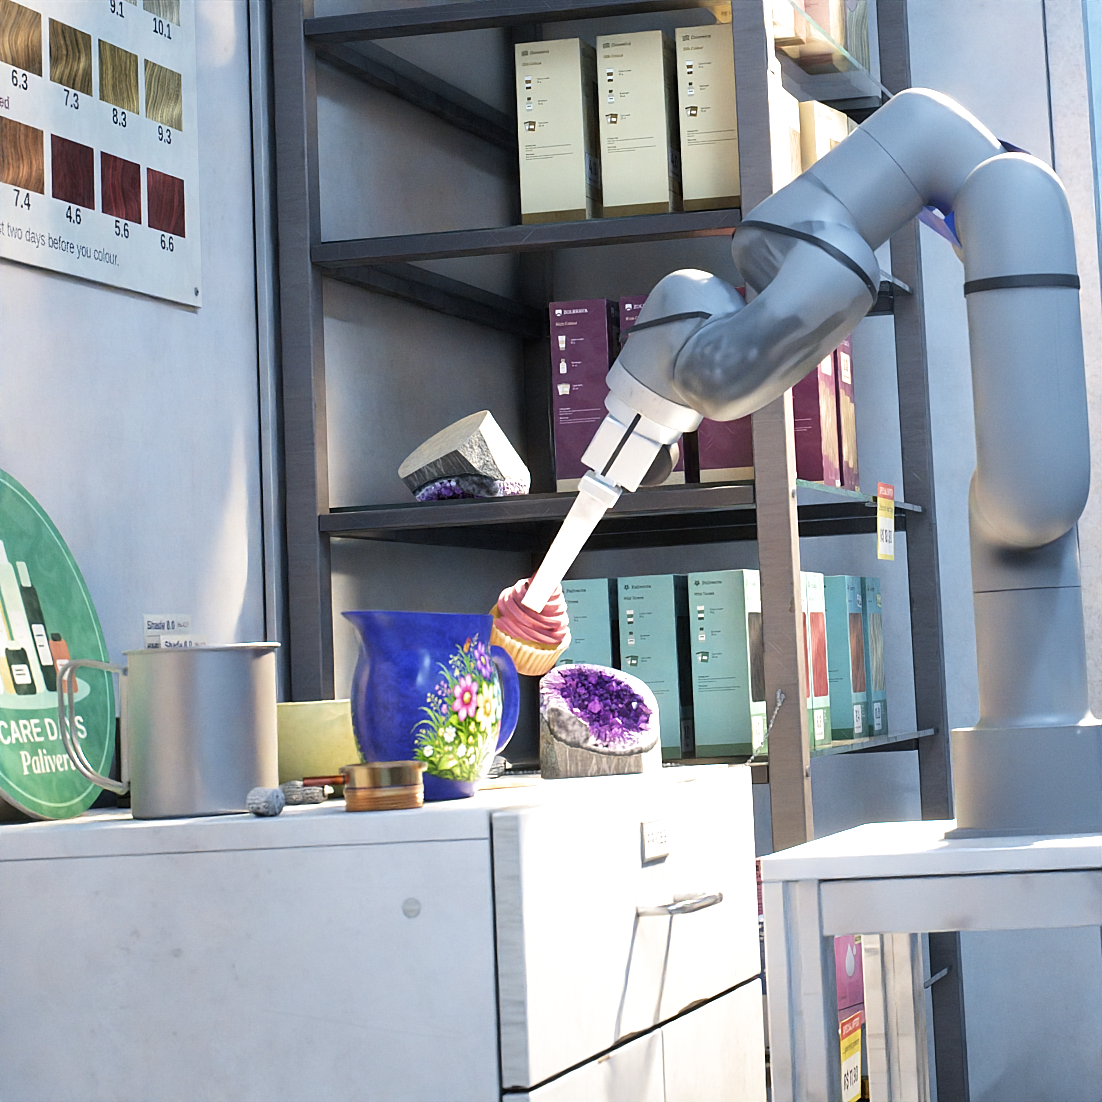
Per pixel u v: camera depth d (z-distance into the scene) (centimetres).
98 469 225.3
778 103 273.0
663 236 253.9
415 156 298.4
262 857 180.3
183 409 241.4
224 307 251.2
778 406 248.4
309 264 258.0
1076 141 337.0
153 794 189.8
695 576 252.3
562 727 224.5
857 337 337.1
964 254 206.3
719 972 221.2
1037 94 336.4
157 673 190.6
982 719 212.6
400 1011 177.5
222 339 250.3
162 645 215.9
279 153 259.7
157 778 189.8
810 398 278.6
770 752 245.1
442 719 192.5
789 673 245.6
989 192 205.8
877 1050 226.7
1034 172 206.4
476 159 317.6
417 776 184.7
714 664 251.0
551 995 181.1
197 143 247.0
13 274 214.3
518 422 324.8
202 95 250.2
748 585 252.8
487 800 190.7
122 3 234.8
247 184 258.3
